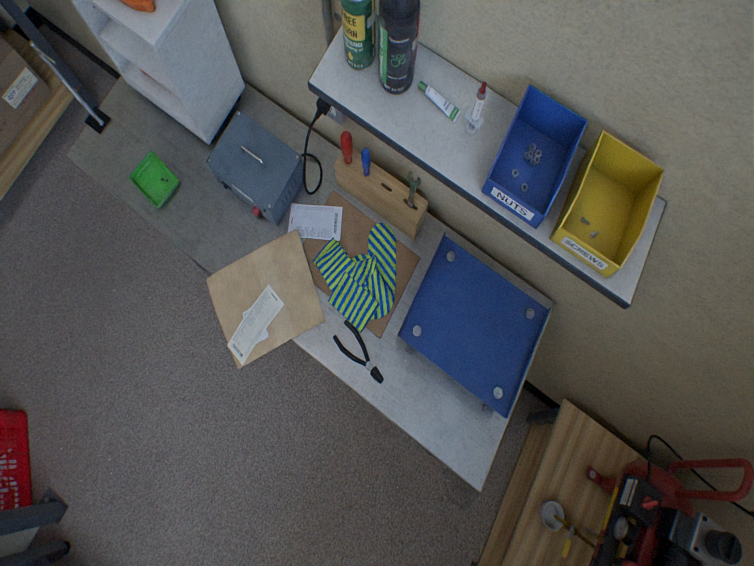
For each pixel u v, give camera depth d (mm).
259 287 1180
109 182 1272
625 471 1329
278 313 1169
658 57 581
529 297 1087
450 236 1222
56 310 2119
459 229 1273
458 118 783
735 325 866
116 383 2037
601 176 750
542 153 761
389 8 655
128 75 1275
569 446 1550
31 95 2113
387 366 1144
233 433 1980
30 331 2097
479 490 1073
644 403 1374
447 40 780
